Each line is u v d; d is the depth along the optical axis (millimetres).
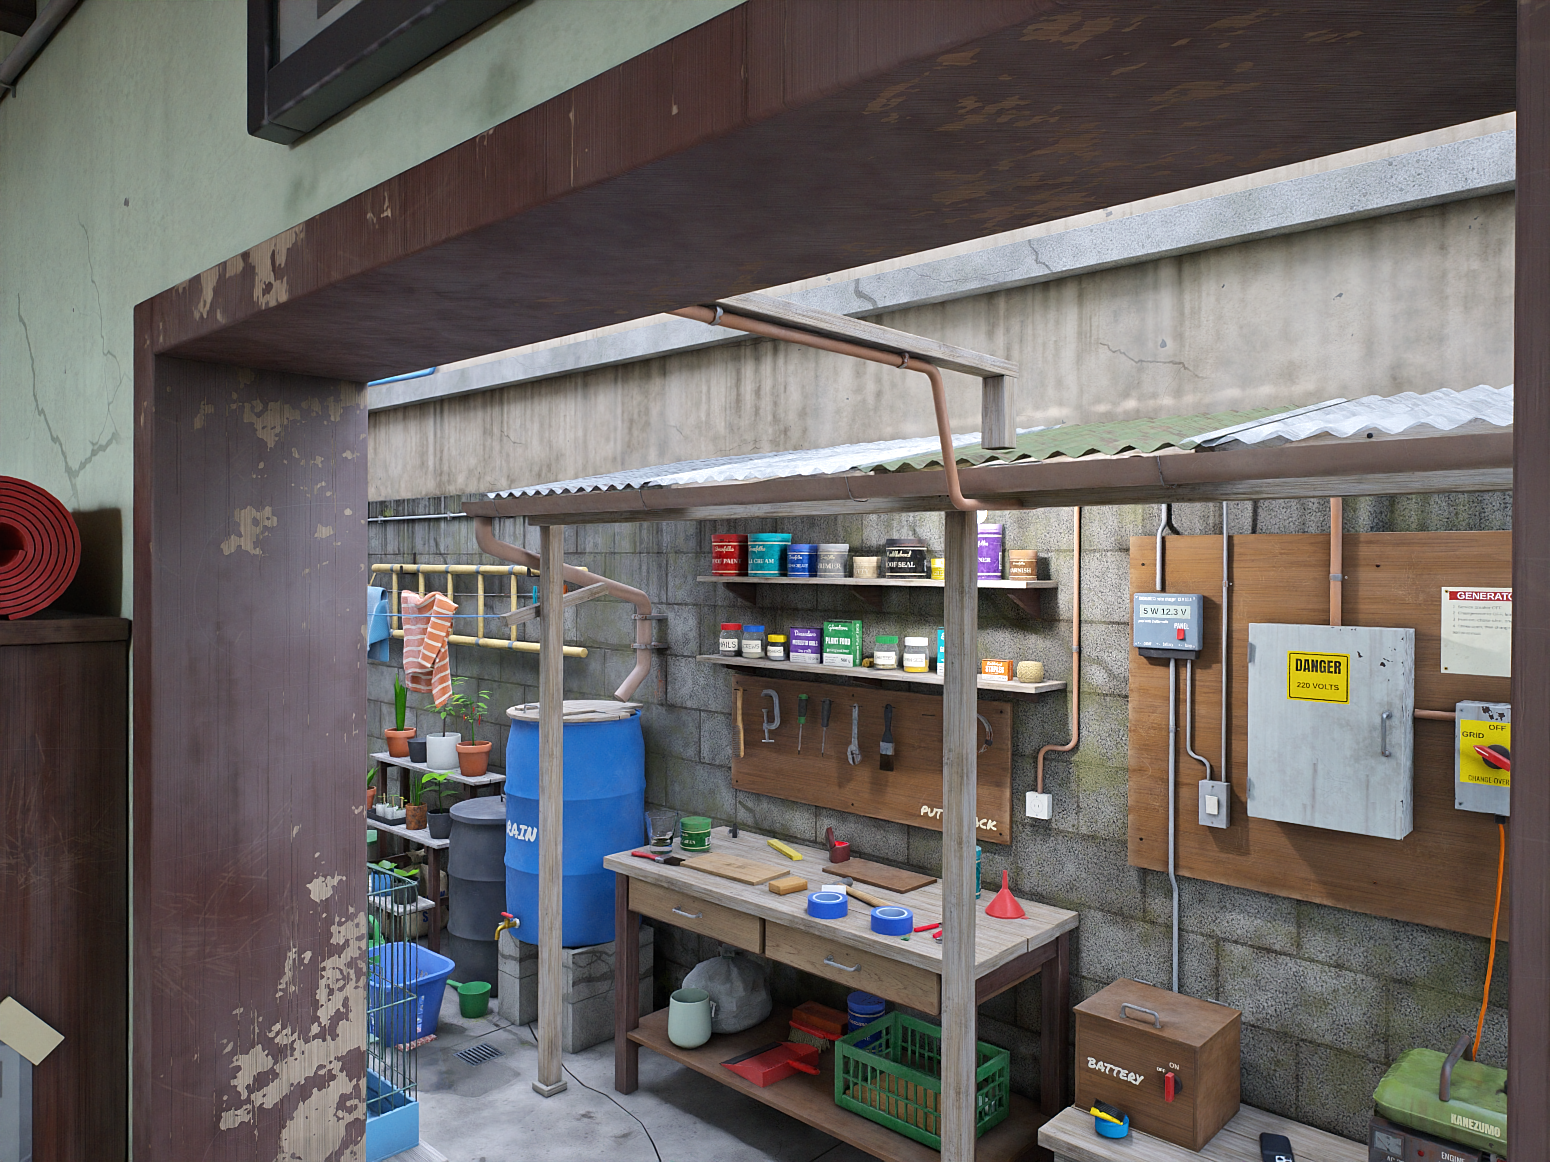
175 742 815
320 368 854
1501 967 2455
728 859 3664
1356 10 297
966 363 2189
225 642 841
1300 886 2716
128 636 861
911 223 484
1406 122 372
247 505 853
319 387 894
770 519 4022
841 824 3788
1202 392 3069
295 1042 884
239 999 851
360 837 923
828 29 350
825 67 351
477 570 5286
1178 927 2966
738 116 379
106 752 856
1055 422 3385
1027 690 3072
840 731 3765
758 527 4064
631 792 4192
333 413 903
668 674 4416
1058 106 360
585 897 4075
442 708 5366
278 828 872
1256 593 2789
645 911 3625
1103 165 413
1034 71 335
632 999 3733
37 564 830
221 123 733
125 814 867
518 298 625
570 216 477
